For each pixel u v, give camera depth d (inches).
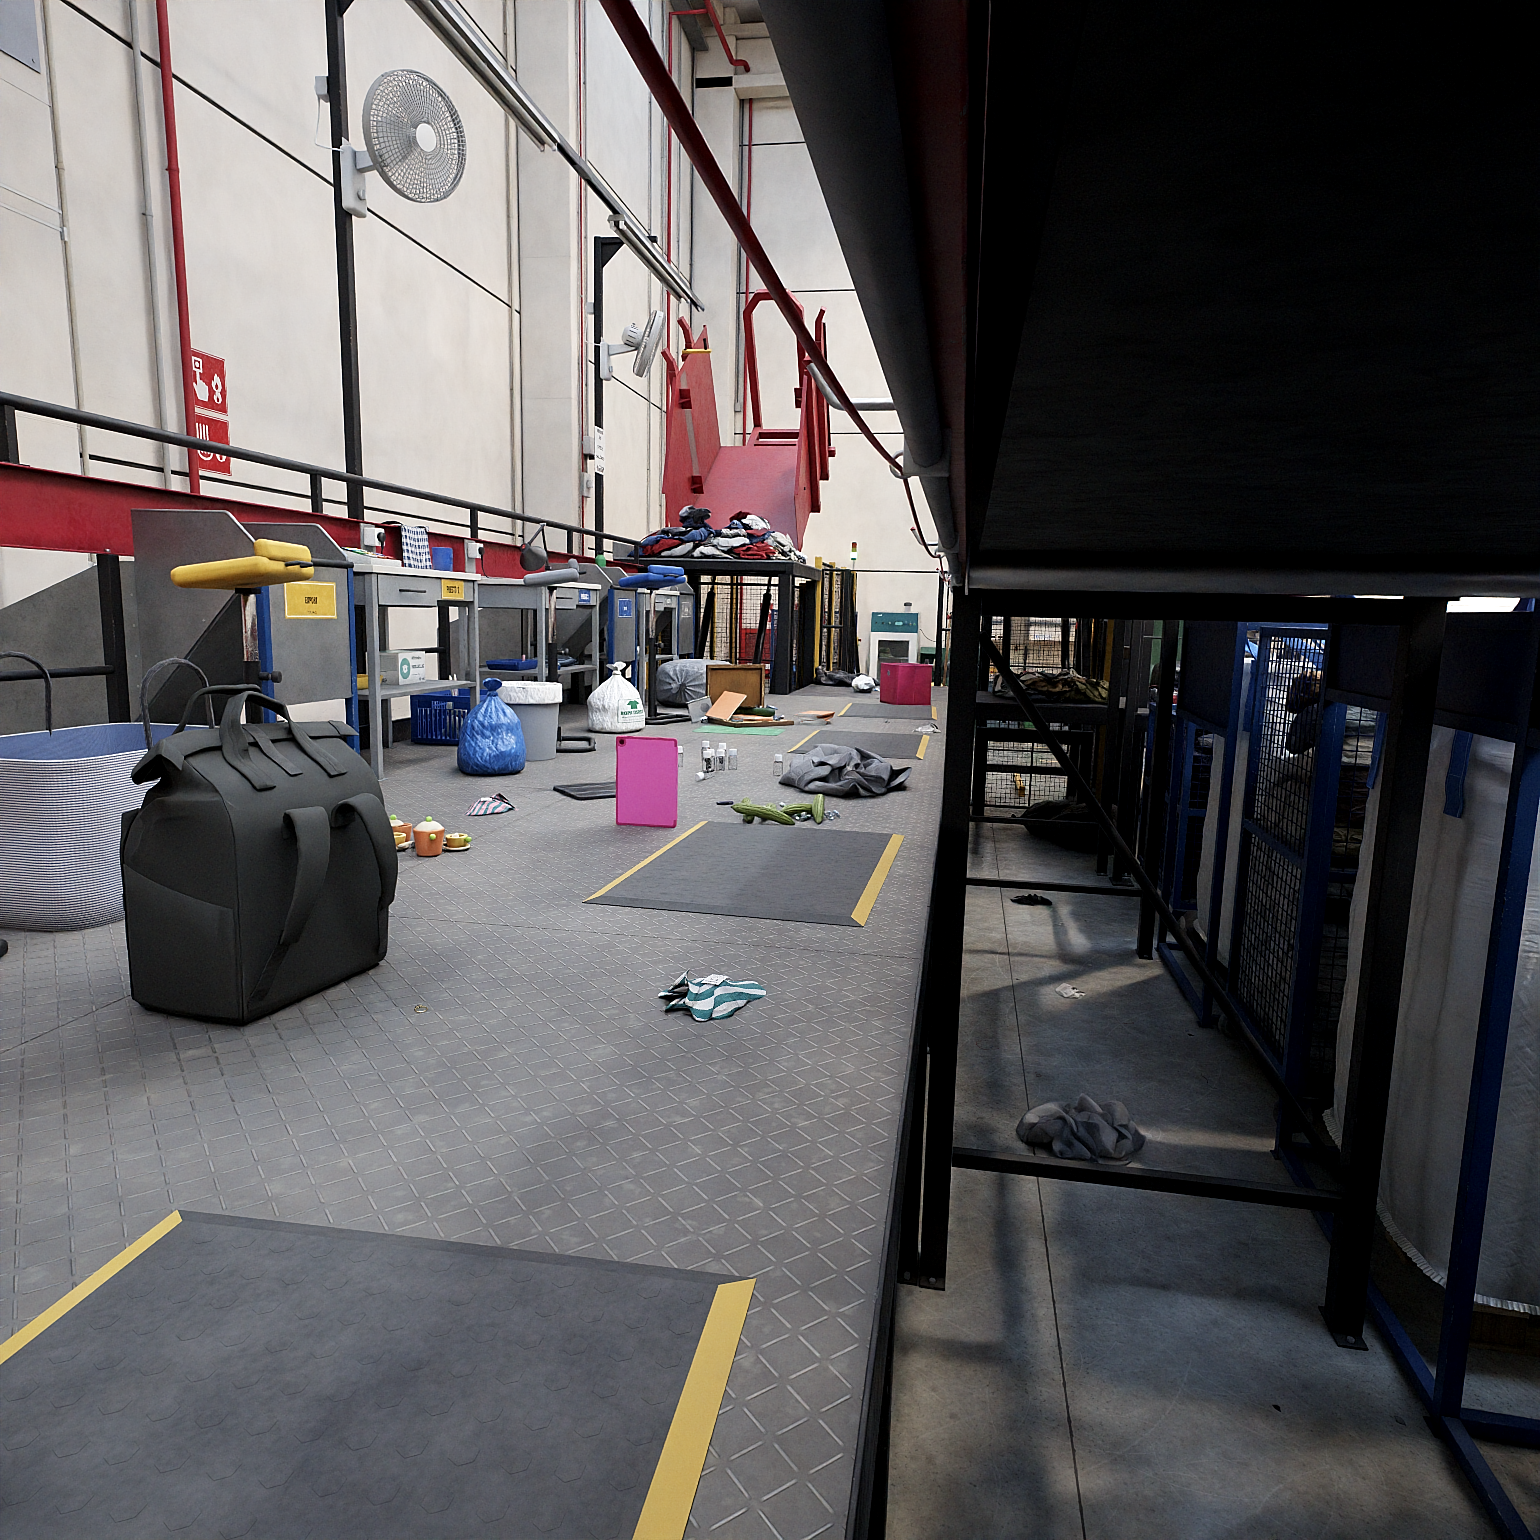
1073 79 8.51
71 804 75.24
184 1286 37.08
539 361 380.01
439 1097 52.37
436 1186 44.43
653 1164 46.56
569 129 366.63
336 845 65.49
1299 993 135.04
